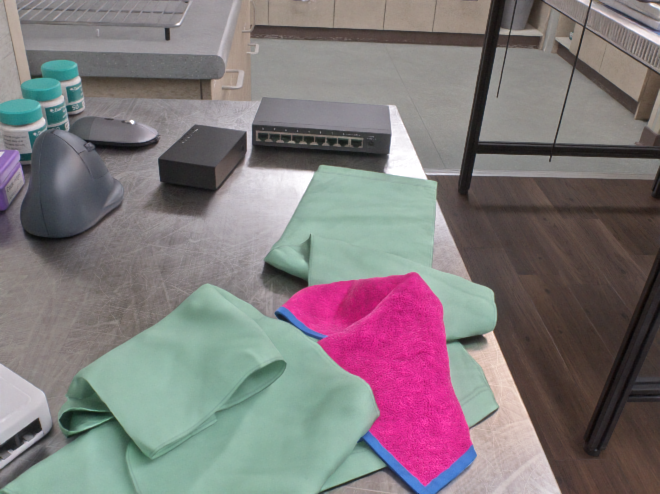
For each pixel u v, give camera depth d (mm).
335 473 381
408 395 417
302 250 572
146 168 716
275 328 461
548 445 1506
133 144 756
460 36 4515
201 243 591
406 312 458
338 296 505
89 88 992
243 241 598
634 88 3418
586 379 1704
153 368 406
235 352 413
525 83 3879
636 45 1226
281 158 757
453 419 412
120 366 404
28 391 391
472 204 2514
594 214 2499
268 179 708
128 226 609
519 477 388
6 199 619
